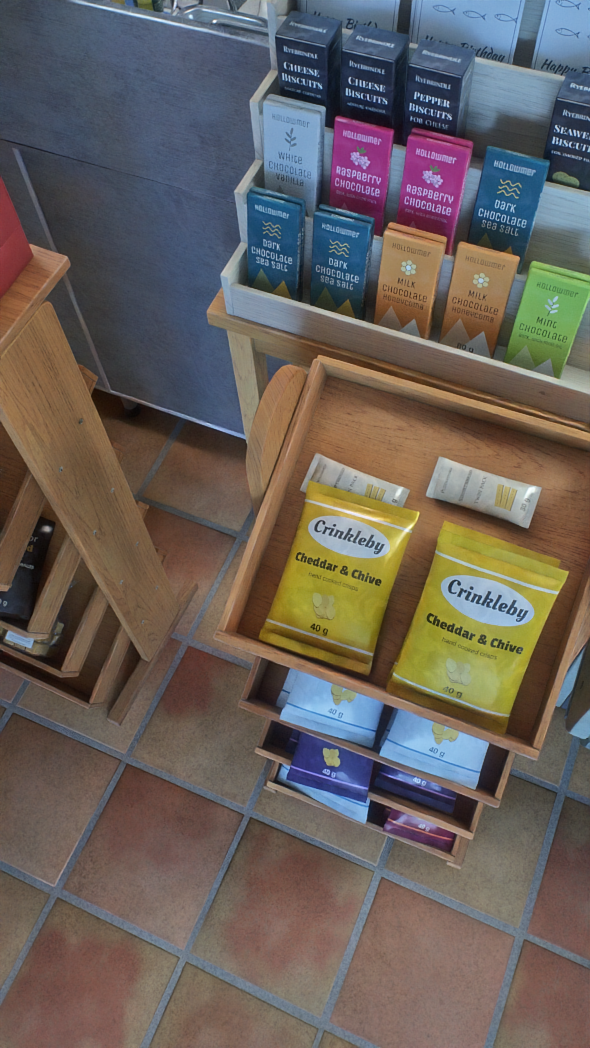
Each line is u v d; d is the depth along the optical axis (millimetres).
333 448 1097
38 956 1760
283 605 1042
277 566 1090
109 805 1897
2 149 1617
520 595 921
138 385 2155
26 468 1379
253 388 1389
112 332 1997
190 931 1771
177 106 1356
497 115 1029
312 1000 1703
